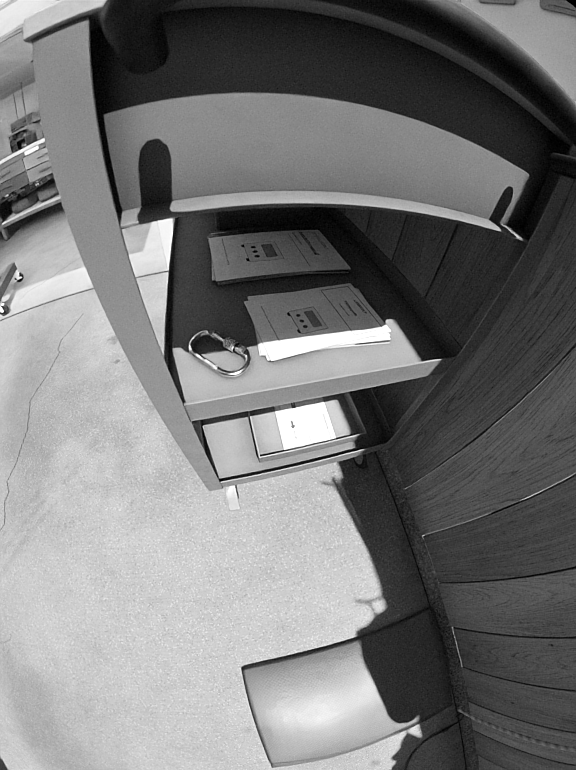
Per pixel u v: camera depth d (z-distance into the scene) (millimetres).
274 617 553
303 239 611
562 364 254
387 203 182
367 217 645
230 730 353
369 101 123
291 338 425
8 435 741
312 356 417
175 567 604
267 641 516
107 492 693
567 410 253
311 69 101
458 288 426
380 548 659
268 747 314
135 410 850
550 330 265
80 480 700
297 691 419
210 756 288
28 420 786
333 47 87
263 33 75
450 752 238
